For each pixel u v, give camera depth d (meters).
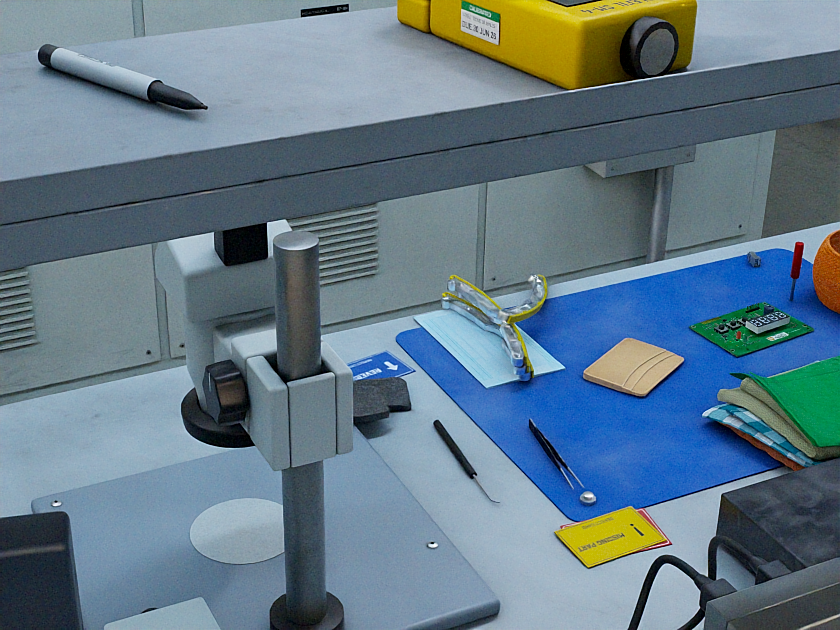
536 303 1.614
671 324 1.632
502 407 1.466
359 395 1.447
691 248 3.393
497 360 1.547
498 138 0.703
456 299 1.650
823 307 1.675
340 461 1.349
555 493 1.332
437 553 1.226
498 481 1.351
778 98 0.775
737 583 1.221
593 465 1.374
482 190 3.044
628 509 1.308
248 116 0.730
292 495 1.058
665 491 1.337
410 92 0.767
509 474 1.362
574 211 3.177
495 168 0.710
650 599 1.201
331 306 2.993
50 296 2.694
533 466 1.371
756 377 1.428
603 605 1.193
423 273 3.063
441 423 1.428
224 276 1.085
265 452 1.030
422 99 0.757
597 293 1.699
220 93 0.761
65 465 1.365
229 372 1.039
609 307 1.667
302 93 0.763
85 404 1.463
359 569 1.205
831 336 1.612
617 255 3.291
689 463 1.380
